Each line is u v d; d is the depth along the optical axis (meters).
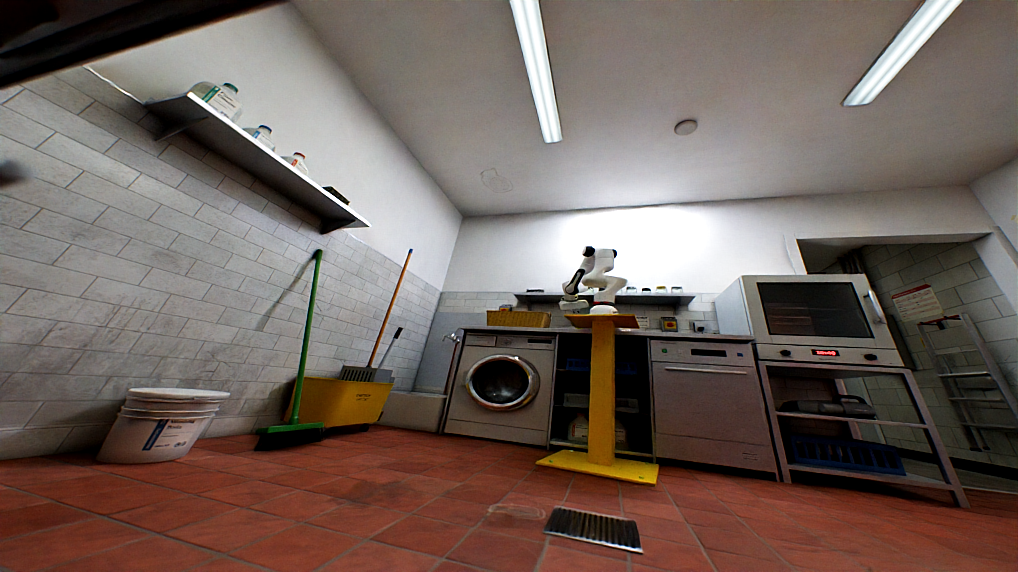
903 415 3.016
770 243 2.638
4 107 0.878
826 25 1.559
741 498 1.152
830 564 0.703
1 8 0.341
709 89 1.926
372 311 2.261
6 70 0.455
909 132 2.093
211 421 1.346
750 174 2.595
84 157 1.013
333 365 1.943
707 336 1.801
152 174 1.164
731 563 0.666
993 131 2.033
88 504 0.673
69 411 0.990
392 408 2.136
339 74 1.968
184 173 1.252
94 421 1.038
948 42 1.583
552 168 2.731
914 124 2.034
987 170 2.343
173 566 0.499
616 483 1.206
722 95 1.956
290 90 1.667
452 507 0.832
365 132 2.182
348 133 2.040
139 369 1.137
